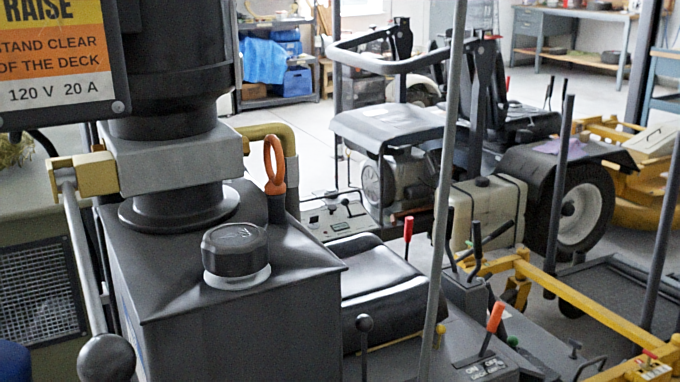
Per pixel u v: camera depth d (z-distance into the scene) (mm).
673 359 1975
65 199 475
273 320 478
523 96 6803
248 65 6114
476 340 1655
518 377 1559
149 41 473
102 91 336
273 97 6546
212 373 467
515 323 2220
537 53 7910
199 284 471
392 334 1584
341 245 1878
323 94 6819
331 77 7087
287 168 634
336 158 3234
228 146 537
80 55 325
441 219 1117
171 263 504
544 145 3080
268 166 569
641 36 4575
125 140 530
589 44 7993
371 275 1743
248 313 465
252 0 6553
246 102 6349
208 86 504
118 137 536
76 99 332
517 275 2629
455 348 1624
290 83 6832
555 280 2403
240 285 462
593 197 3144
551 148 3026
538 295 2898
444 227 1122
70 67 325
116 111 342
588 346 2520
